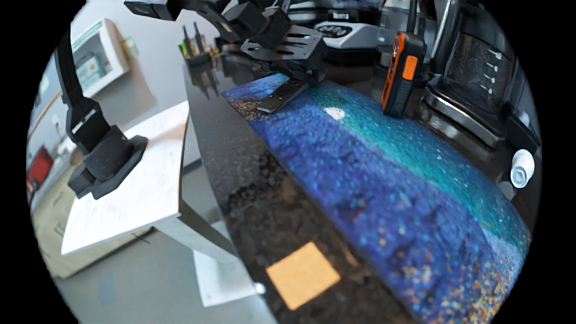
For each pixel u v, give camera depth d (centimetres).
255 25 15.3
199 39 63.3
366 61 38.0
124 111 82.3
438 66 15.9
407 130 18.1
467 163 13.3
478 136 15.2
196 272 86.3
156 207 20.0
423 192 12.2
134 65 69.7
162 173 24.7
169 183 22.9
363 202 12.7
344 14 31.7
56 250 39.5
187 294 75.9
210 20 13.0
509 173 10.3
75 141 16.6
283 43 20.2
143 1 7.2
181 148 28.8
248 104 26.6
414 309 6.5
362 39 31.7
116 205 20.8
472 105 16.0
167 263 89.7
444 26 11.4
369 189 13.4
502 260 5.1
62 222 43.7
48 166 35.9
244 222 12.9
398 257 9.3
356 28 29.7
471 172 12.3
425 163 14.4
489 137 13.3
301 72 20.9
